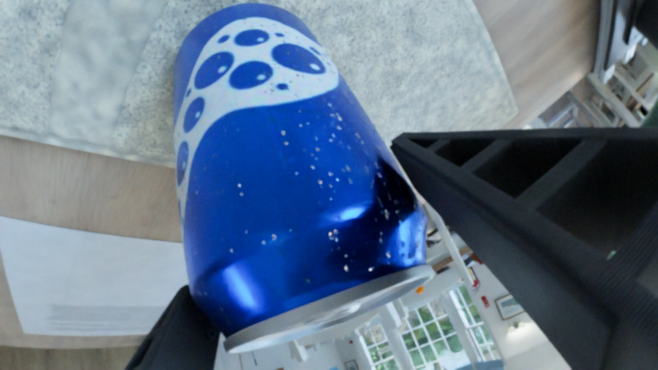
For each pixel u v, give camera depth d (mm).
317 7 115
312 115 63
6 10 54
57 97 96
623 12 139
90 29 82
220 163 58
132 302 335
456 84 195
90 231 185
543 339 3298
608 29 179
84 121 112
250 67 71
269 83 67
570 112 2200
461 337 4552
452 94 203
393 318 596
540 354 3264
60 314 292
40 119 98
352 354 5557
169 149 151
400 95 185
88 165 138
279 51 76
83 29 81
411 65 165
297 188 52
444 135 51
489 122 263
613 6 137
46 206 145
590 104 2192
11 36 63
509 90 226
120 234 204
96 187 154
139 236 216
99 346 516
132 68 105
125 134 130
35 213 144
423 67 169
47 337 364
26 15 62
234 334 51
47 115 99
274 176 53
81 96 102
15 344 354
